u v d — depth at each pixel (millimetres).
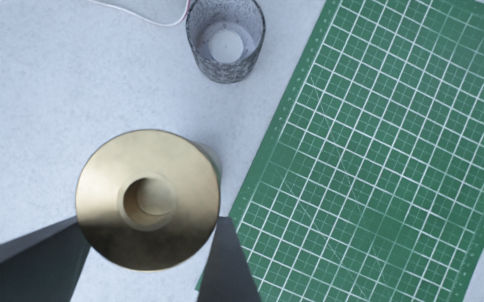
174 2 355
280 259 356
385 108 366
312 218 359
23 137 342
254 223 355
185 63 355
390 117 367
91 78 348
